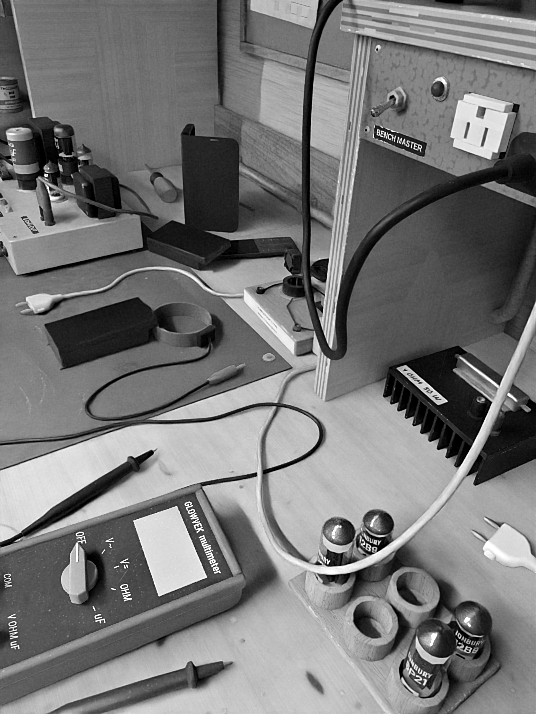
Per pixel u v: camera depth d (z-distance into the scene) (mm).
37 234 713
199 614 356
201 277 754
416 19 319
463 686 337
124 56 979
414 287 533
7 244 710
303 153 395
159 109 1058
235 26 1019
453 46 304
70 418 518
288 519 438
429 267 529
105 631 326
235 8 1003
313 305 412
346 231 448
